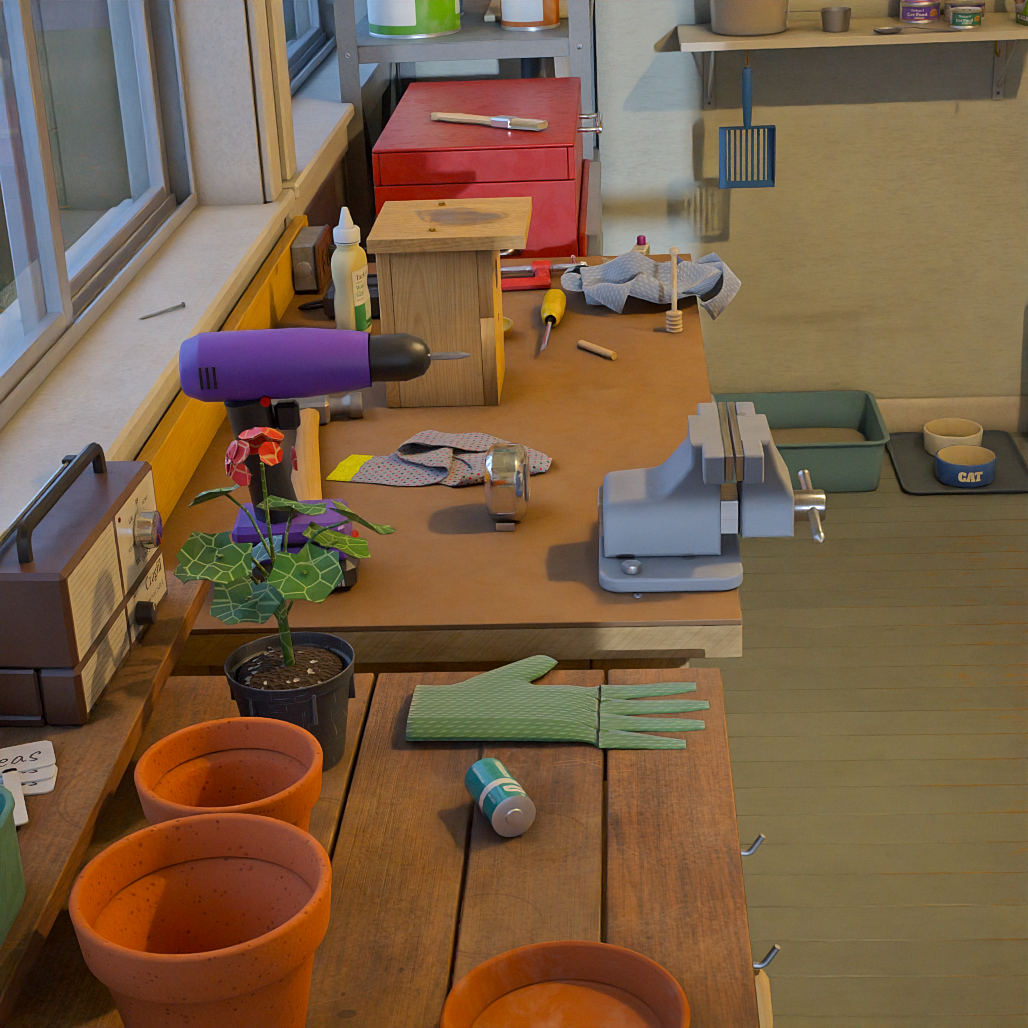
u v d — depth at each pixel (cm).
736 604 165.1
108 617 137.6
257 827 113.6
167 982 101.6
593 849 133.8
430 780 143.6
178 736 128.5
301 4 397.2
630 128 424.6
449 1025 112.0
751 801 300.0
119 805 142.3
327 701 142.5
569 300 254.9
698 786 141.0
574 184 275.7
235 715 154.6
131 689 138.1
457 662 168.9
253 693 141.0
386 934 125.4
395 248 207.7
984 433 444.8
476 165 275.4
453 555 177.7
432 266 210.5
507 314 250.1
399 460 200.3
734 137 402.0
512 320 247.5
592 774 143.3
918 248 431.9
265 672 143.9
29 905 112.8
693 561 170.5
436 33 334.7
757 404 443.7
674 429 206.6
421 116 297.5
